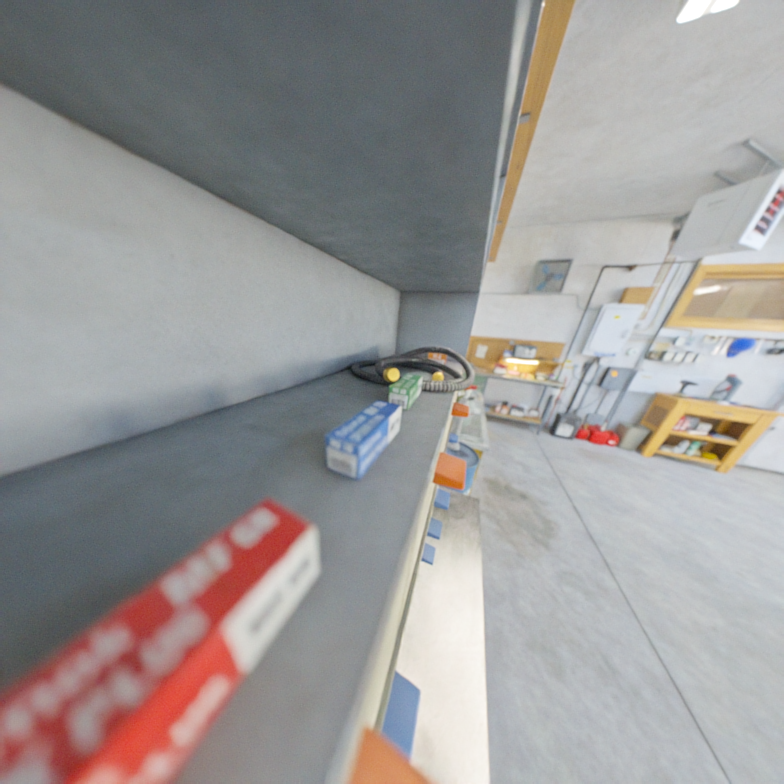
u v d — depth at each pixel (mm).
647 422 3112
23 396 135
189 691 51
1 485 128
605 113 1481
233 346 249
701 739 893
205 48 90
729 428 2838
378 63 91
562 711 936
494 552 1589
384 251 327
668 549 1707
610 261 2882
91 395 160
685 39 1095
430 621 506
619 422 3300
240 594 62
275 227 265
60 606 79
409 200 189
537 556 1582
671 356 2875
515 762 818
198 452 170
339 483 148
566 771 808
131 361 176
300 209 218
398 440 208
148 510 118
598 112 1478
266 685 65
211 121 124
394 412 198
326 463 160
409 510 130
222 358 240
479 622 510
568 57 1198
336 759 55
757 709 978
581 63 1220
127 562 94
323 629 78
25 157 121
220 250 217
